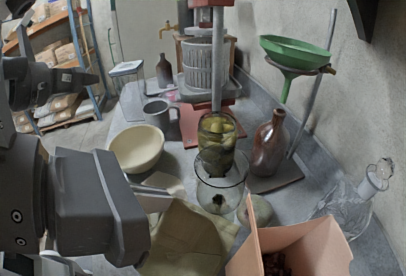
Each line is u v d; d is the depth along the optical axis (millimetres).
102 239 88
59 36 1541
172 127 568
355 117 273
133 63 492
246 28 621
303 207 351
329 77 319
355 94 261
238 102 694
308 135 416
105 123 2014
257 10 505
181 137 520
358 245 249
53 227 67
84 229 74
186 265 256
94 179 109
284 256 165
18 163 51
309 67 209
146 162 361
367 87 228
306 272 129
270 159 356
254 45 603
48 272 263
